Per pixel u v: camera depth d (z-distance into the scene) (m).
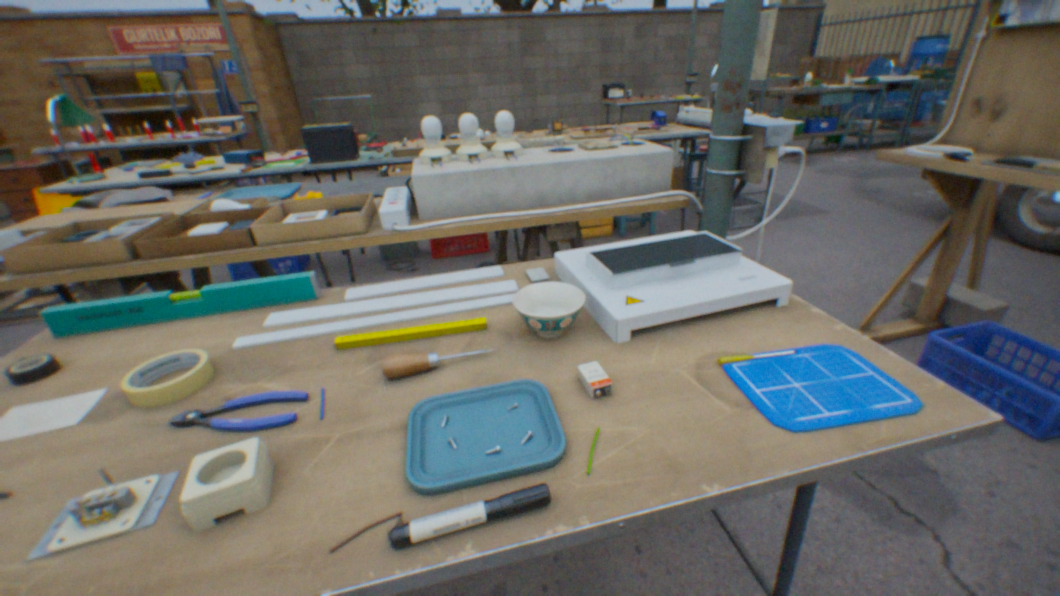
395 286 0.799
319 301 0.772
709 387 0.516
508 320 0.680
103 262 0.790
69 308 0.686
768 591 0.759
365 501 0.399
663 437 0.451
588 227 3.342
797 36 8.087
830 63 5.509
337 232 0.864
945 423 0.449
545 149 1.098
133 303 0.705
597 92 7.678
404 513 0.386
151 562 0.357
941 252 1.791
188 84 5.388
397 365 0.546
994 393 1.463
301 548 0.362
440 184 0.924
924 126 5.610
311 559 0.353
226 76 5.442
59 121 5.251
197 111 5.524
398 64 6.800
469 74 7.089
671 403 0.495
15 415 0.532
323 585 0.334
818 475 0.416
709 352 0.579
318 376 0.574
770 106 8.556
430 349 0.618
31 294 2.697
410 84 6.954
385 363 0.545
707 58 7.874
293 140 6.273
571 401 0.506
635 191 1.036
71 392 0.569
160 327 0.715
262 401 0.526
